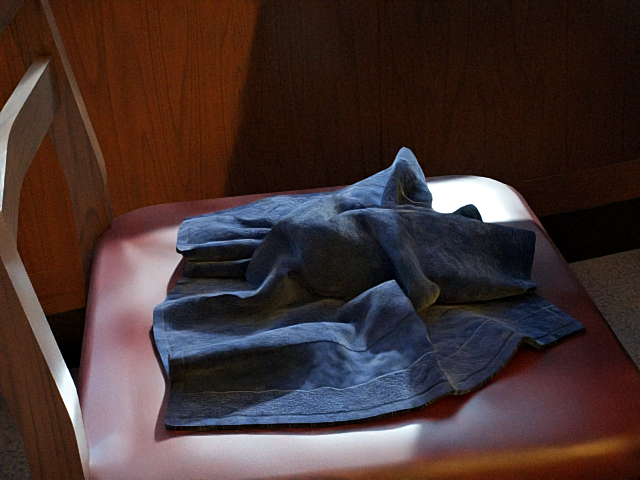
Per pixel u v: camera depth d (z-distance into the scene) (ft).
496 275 2.615
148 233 3.065
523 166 5.363
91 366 2.511
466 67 5.000
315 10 4.639
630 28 5.179
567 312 2.603
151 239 3.030
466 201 3.147
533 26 5.008
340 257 2.592
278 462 2.170
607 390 2.322
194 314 2.603
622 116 5.409
